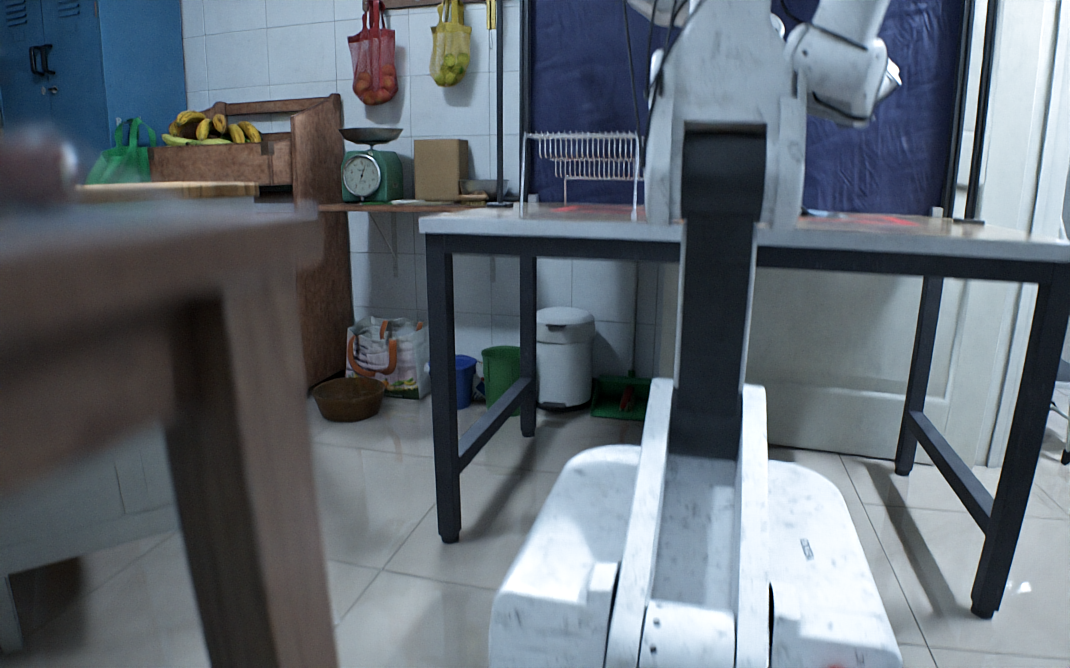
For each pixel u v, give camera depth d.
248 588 0.254
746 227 0.895
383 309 2.841
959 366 1.877
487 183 2.376
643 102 1.914
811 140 1.812
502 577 1.438
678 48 0.870
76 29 2.347
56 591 1.307
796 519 0.982
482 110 2.523
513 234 1.322
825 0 0.802
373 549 1.537
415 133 2.612
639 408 2.495
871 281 1.922
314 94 2.676
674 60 0.873
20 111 2.514
